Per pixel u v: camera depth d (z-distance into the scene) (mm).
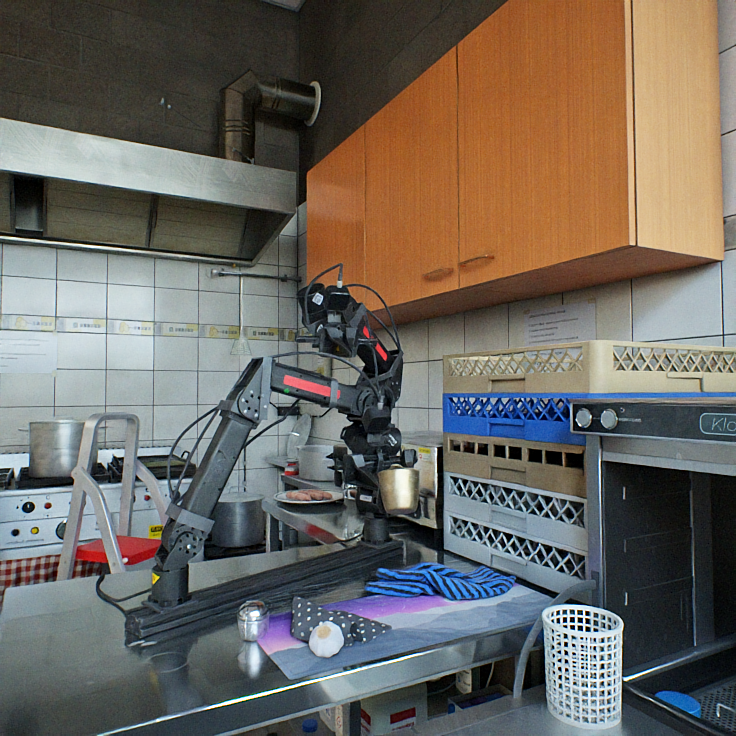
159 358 3428
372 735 1640
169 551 1008
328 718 1884
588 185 1358
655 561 1065
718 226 1406
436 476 1599
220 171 2856
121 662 877
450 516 1469
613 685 843
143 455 3291
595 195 1340
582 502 1104
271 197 2975
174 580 1009
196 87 3595
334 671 846
